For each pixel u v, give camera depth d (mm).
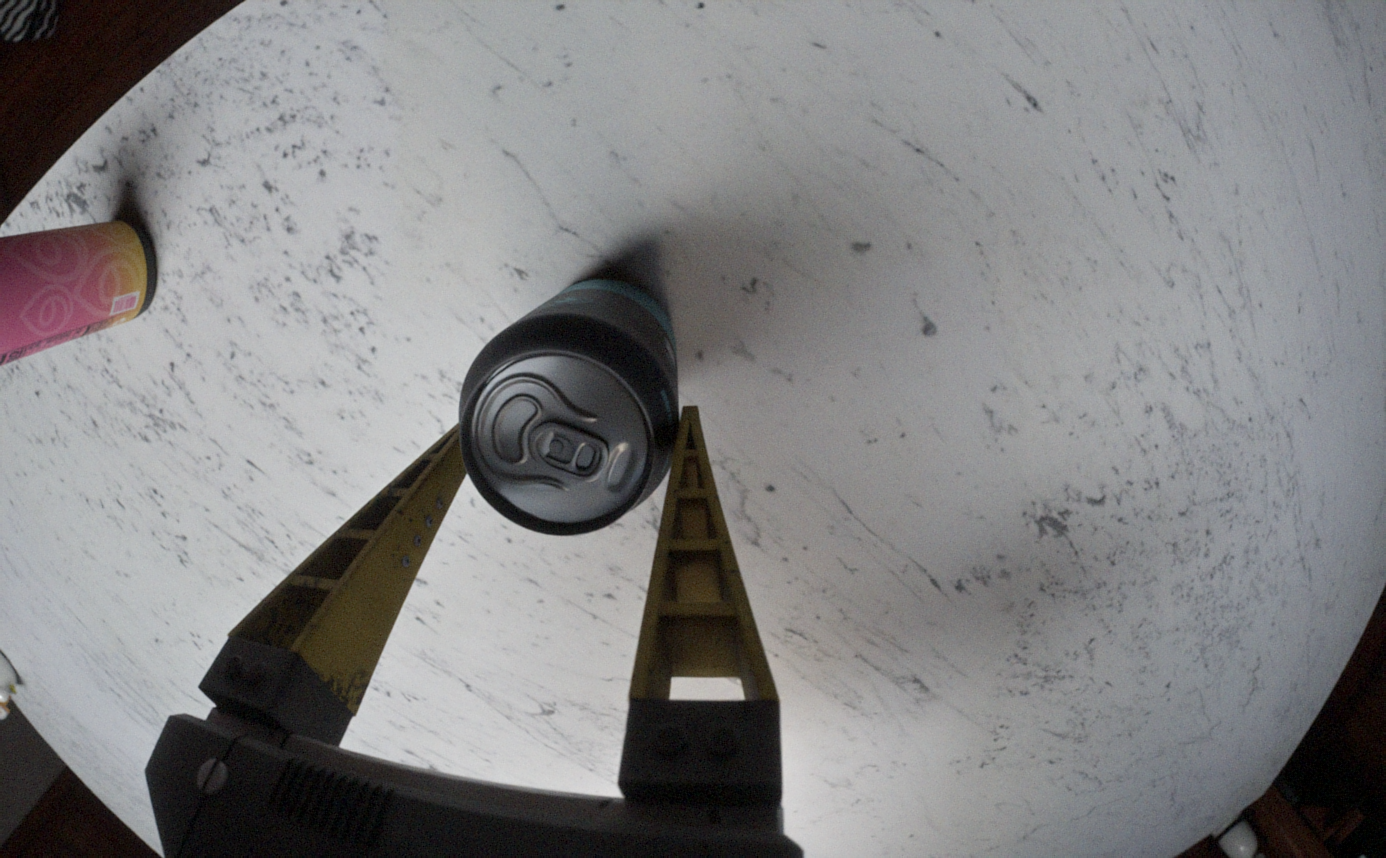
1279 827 644
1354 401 268
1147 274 223
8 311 100
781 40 181
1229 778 493
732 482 246
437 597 259
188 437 217
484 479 130
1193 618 322
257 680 66
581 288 175
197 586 250
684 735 63
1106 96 191
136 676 280
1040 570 281
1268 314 235
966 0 176
